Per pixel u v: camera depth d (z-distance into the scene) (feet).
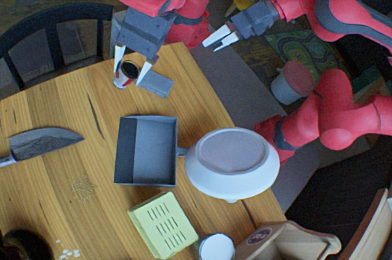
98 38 2.686
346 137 1.486
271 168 1.406
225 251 1.372
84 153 1.630
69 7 2.110
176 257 1.554
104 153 1.687
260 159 1.435
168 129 1.934
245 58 6.211
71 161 1.570
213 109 2.175
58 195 1.437
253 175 1.340
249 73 3.076
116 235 1.480
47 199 1.393
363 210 2.115
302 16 9.025
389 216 1.838
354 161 3.895
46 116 1.615
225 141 1.629
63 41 4.543
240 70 3.038
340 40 8.761
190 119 2.052
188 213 1.726
